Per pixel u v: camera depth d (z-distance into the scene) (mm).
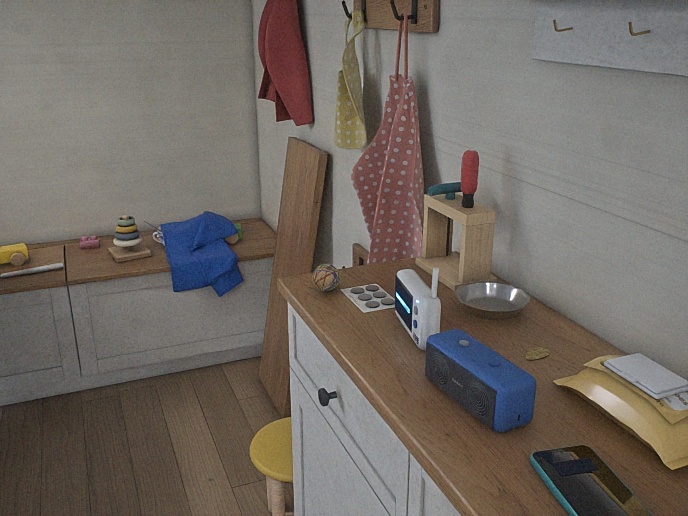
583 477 715
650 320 946
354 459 1042
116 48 2460
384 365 959
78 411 2299
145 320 2405
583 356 983
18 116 2410
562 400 873
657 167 899
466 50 1279
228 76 2646
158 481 1960
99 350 2376
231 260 2403
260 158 2770
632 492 693
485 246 1198
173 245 2424
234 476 1981
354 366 956
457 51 1308
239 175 2793
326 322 1089
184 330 2475
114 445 2121
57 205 2558
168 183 2692
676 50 833
